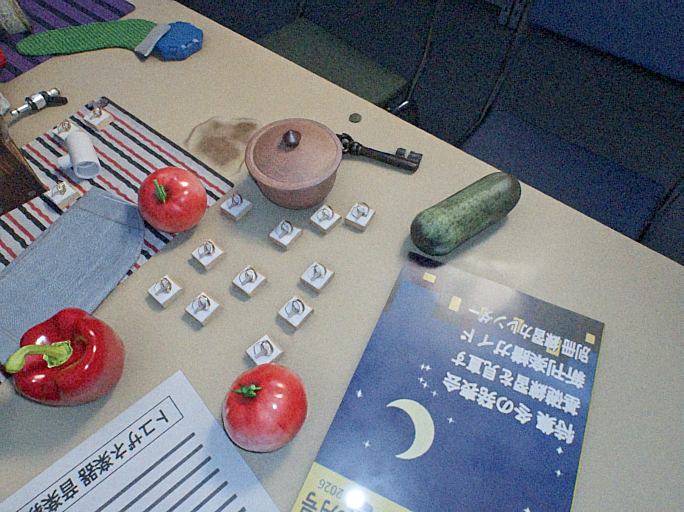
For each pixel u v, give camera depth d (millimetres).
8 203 537
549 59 1758
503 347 442
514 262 500
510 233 520
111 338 398
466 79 1706
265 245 517
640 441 404
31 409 426
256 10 1960
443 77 1714
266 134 513
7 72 677
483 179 506
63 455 405
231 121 622
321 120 620
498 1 1819
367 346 444
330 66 1081
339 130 610
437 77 1714
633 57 777
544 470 385
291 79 665
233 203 530
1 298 479
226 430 378
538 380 425
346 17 1922
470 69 1735
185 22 710
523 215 533
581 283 486
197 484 391
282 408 364
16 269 497
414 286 477
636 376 434
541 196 547
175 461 401
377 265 501
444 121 1592
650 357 443
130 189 561
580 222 526
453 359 436
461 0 1974
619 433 407
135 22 737
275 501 384
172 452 405
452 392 420
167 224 490
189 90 656
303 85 658
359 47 1816
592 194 871
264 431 359
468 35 1845
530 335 448
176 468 398
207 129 614
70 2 771
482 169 570
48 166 582
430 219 470
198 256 497
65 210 546
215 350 454
